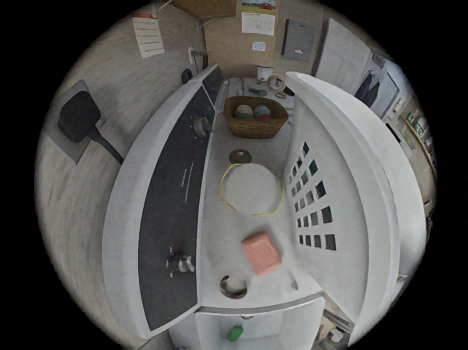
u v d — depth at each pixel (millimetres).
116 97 112
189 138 238
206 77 379
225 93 567
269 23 250
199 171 270
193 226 215
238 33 374
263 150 344
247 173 240
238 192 221
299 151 170
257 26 296
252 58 599
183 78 340
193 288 156
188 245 186
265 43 446
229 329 284
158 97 260
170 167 176
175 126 190
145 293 70
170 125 178
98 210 109
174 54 235
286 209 261
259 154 336
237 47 503
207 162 320
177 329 123
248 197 216
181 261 137
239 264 208
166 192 161
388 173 109
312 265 122
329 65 603
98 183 114
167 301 92
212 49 510
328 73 715
